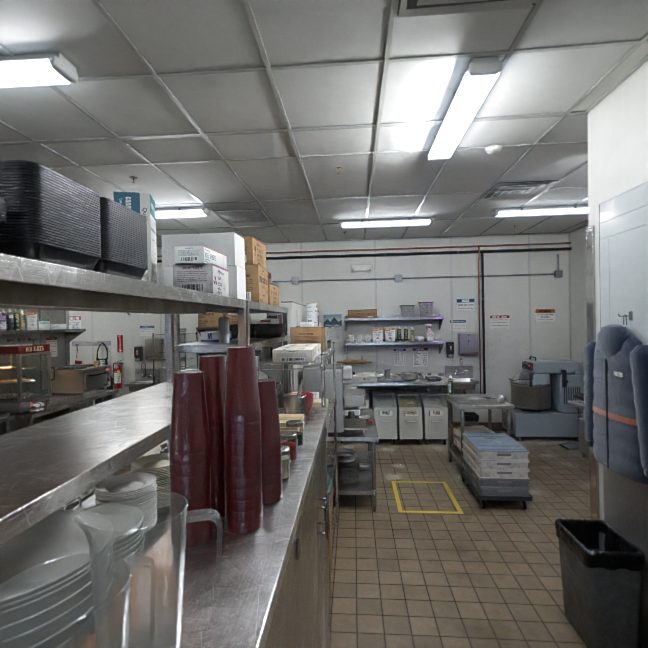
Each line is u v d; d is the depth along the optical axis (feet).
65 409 17.155
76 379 18.558
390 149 11.106
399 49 7.033
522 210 17.141
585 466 17.392
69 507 6.359
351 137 10.334
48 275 2.826
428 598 9.355
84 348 24.742
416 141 10.644
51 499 2.823
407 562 10.734
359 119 9.423
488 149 11.058
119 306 4.607
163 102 8.568
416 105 8.865
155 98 8.414
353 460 16.389
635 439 7.404
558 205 17.075
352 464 16.066
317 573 5.574
